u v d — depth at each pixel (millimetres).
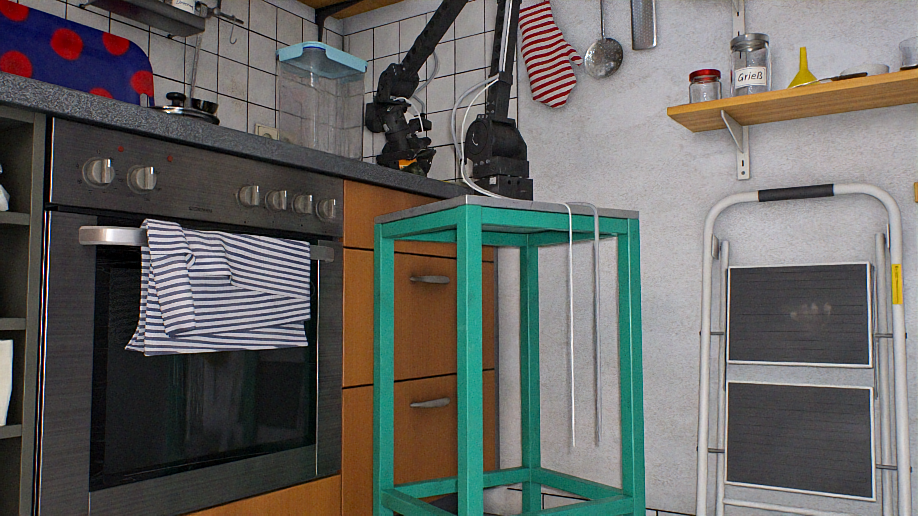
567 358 1922
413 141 1786
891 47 1558
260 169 1351
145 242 1096
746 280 1624
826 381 1588
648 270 1817
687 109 1582
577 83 1952
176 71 1886
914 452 1494
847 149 1593
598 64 1922
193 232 1162
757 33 1613
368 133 2333
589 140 1924
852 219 1579
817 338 1519
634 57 1869
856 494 1418
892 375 1522
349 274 1539
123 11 1690
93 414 1073
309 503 1417
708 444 1715
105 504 1080
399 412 1656
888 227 1502
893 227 1494
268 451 1340
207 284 1181
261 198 1350
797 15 1664
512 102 2051
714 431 1709
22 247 1022
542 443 1946
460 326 1213
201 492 1217
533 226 1286
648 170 1832
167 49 1867
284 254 1314
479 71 2117
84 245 1071
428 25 1666
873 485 1408
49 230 1031
